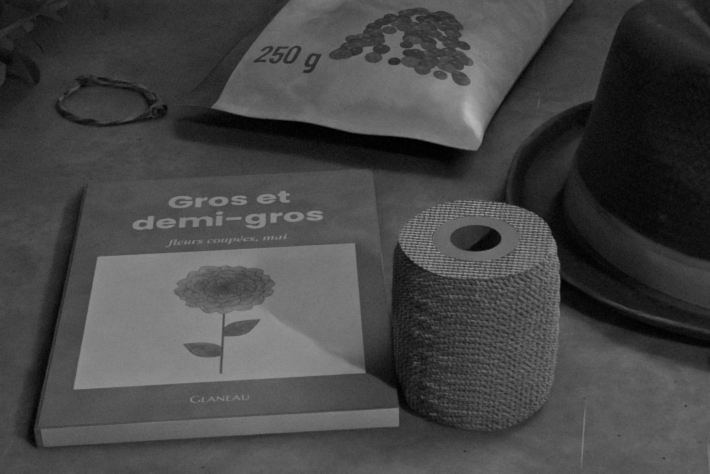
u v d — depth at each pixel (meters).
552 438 0.746
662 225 0.823
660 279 0.829
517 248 0.729
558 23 1.150
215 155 0.997
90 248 0.883
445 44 1.011
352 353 0.789
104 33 1.163
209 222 0.903
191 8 1.198
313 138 1.012
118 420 0.750
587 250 0.876
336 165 0.981
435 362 0.736
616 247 0.849
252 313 0.822
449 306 0.716
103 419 0.751
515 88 1.063
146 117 1.046
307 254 0.870
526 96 1.052
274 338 0.802
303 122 1.032
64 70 1.111
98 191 0.938
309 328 0.809
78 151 1.008
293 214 0.907
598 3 1.177
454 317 0.717
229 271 0.858
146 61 1.120
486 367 0.729
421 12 1.038
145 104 1.062
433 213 0.759
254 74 1.014
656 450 0.736
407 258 0.728
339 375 0.773
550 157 0.964
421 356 0.740
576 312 0.834
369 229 0.890
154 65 1.114
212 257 0.871
